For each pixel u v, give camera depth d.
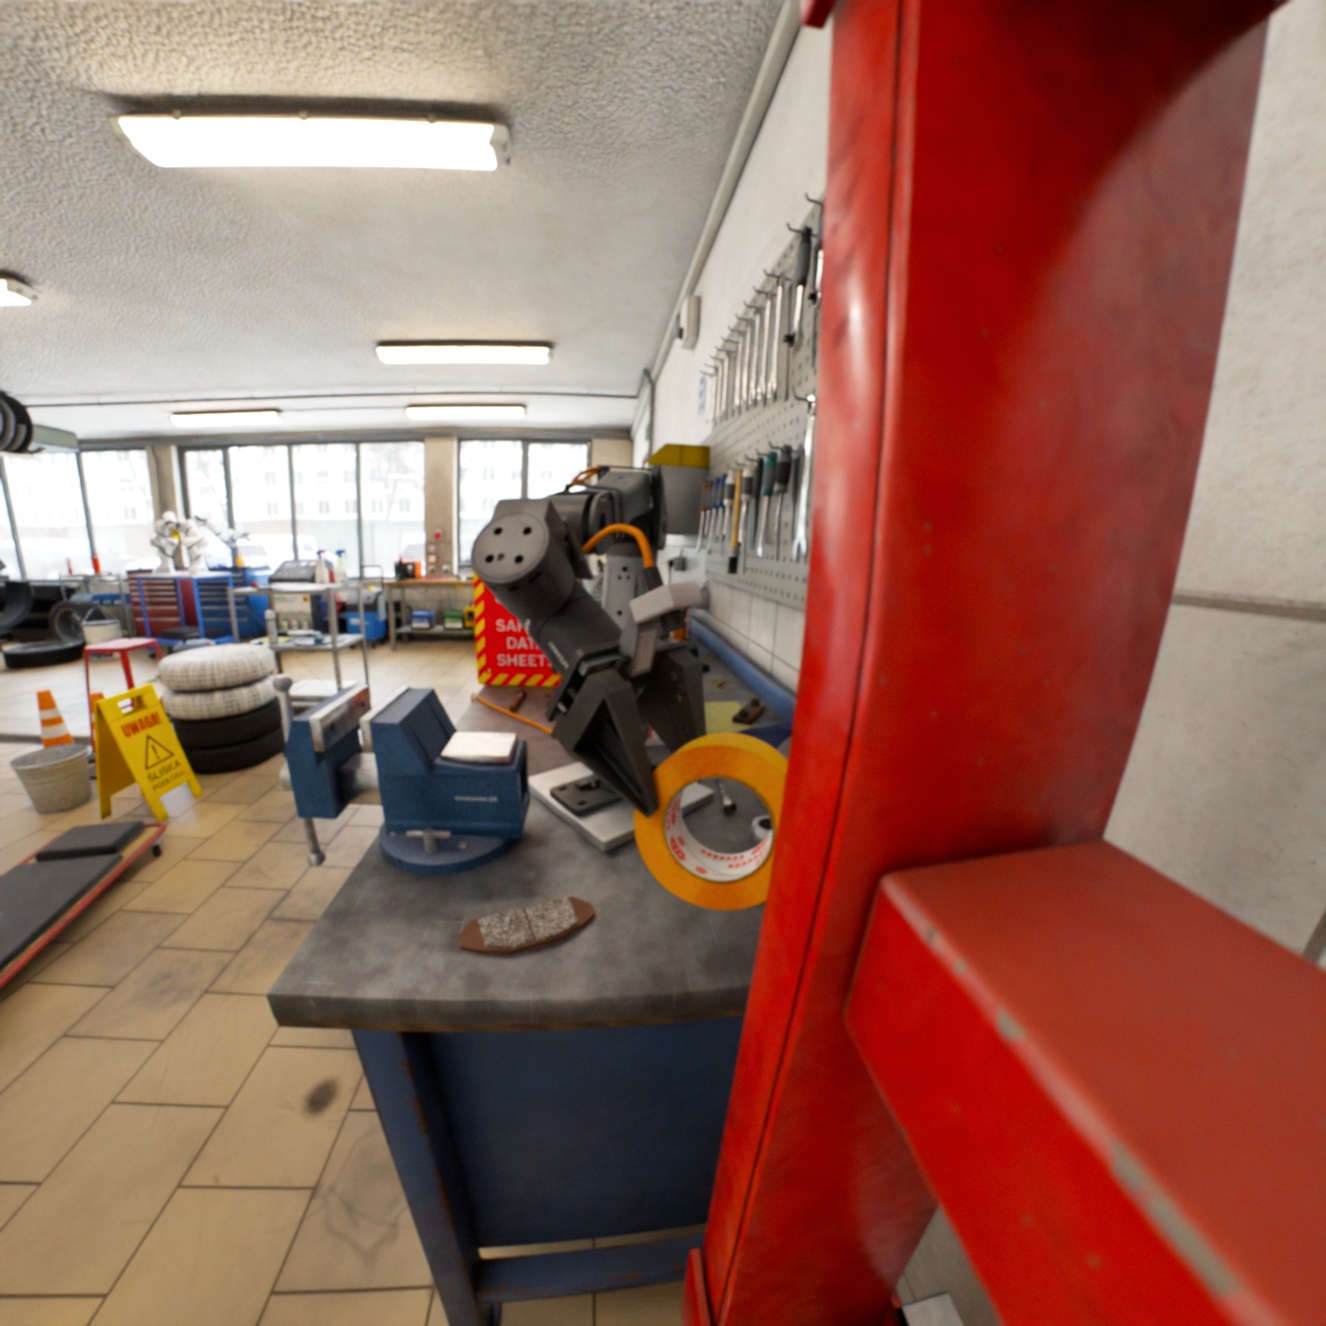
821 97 0.790
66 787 1.775
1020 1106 0.069
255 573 4.853
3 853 1.471
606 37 0.981
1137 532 0.113
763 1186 0.164
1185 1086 0.060
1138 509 0.112
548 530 0.320
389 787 0.507
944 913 0.103
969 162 0.087
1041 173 0.089
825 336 0.129
